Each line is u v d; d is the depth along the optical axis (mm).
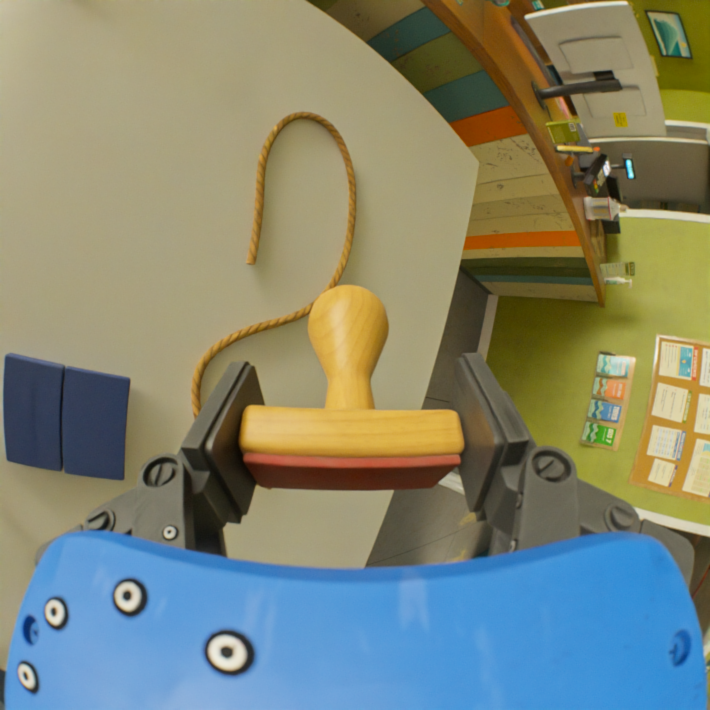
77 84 143
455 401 95
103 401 237
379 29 467
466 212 586
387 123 423
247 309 340
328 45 325
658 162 1488
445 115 737
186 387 306
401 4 373
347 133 381
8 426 163
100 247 225
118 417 248
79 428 220
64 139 163
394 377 508
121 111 195
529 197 990
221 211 300
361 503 504
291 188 347
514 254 1495
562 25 352
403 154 455
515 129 686
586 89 506
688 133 958
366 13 419
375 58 383
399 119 438
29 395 181
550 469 55
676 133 1065
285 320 361
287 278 366
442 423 85
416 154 474
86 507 233
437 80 603
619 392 1418
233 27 232
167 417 295
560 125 633
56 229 188
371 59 378
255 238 321
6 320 165
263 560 392
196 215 284
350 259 420
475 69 522
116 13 119
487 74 525
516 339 2053
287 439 78
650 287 1344
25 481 182
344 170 390
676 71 672
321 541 459
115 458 247
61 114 147
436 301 552
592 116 621
